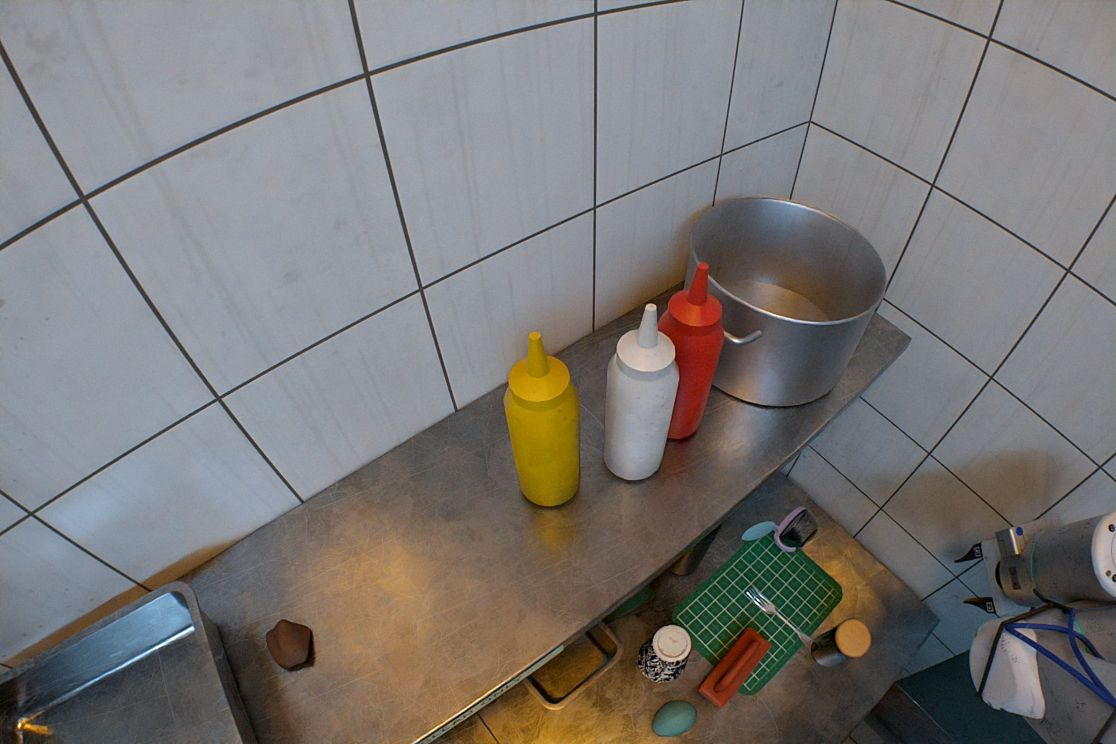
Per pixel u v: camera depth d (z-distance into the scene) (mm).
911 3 500
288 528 533
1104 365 509
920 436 817
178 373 376
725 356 593
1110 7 333
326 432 521
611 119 496
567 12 391
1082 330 518
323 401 494
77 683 402
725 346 583
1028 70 436
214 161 304
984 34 453
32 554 359
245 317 389
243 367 414
